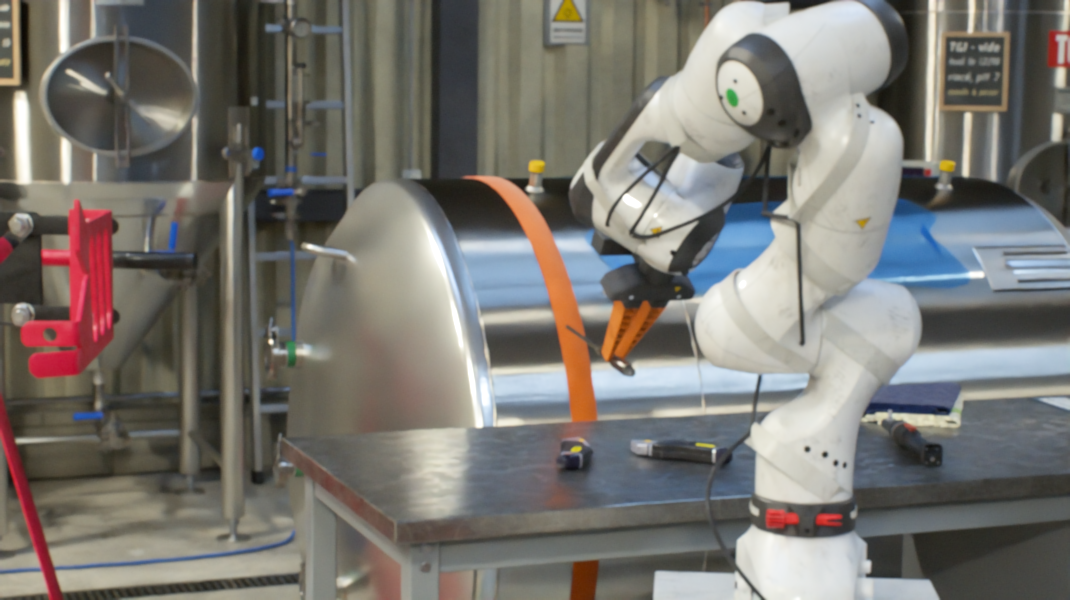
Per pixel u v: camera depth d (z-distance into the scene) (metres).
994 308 3.573
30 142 5.518
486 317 3.209
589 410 3.205
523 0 7.455
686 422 3.039
